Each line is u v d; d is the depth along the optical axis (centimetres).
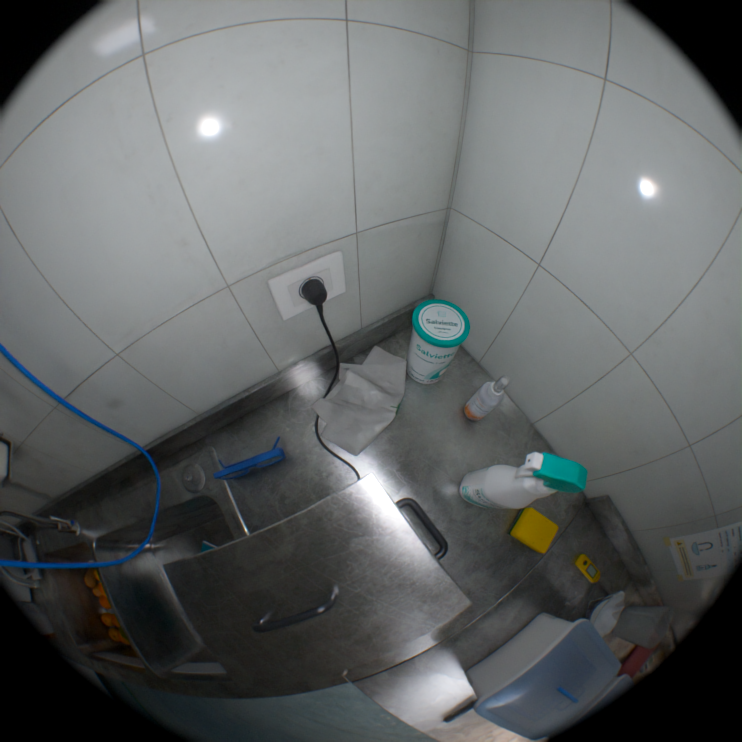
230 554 15.6
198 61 7.6
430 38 13.0
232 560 15.2
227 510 37.0
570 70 8.2
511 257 34.5
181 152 14.0
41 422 15.3
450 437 45.8
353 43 12.2
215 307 29.4
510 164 25.1
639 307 17.8
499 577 28.0
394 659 19.2
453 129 26.6
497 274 39.0
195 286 25.4
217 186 18.9
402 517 18.3
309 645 10.4
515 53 11.3
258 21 6.6
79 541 21.1
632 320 19.4
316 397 51.6
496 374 51.3
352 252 36.6
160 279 21.7
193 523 48.4
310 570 15.4
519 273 34.7
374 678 16.0
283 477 41.9
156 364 28.6
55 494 21.5
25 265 7.1
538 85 13.1
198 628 9.4
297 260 32.1
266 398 49.3
